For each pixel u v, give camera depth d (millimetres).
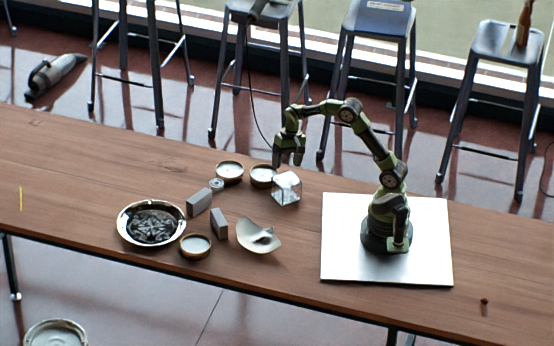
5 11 6795
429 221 4179
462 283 3968
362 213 4200
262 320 5271
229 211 4204
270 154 6141
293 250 4065
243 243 4041
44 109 6374
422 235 4124
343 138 6258
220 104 6449
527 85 5552
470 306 3889
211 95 6507
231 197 4260
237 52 6312
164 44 6776
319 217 4194
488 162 6143
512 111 6355
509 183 6022
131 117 6341
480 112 6420
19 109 4612
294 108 3936
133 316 5265
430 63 6552
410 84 6174
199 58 6763
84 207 4197
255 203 4240
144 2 6934
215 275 3964
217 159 4417
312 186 4318
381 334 5228
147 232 4110
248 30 6563
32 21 6960
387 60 6455
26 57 6734
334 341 5190
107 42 6866
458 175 6058
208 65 6719
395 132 5905
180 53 6782
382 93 6537
